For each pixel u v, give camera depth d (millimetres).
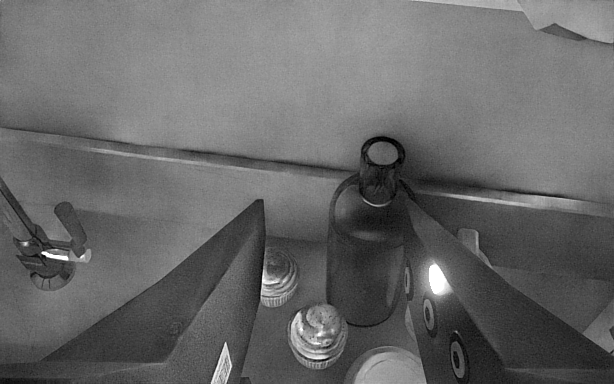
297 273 603
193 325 82
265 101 528
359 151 563
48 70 538
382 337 599
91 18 481
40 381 52
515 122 502
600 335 526
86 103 567
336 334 547
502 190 577
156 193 636
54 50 517
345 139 552
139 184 628
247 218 115
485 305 85
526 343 77
